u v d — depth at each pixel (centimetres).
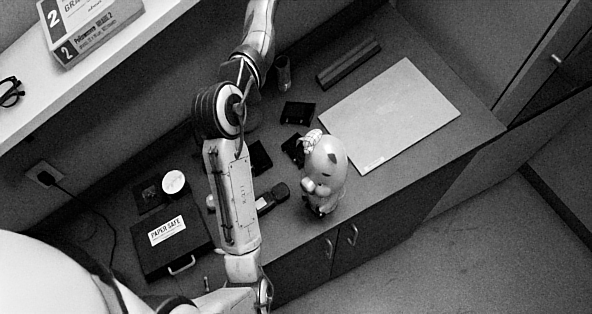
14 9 59.4
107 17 51.7
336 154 62.9
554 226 137.5
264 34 41.4
